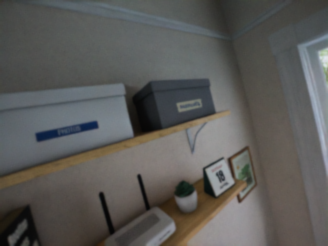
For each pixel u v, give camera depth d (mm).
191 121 428
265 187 1014
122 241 356
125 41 551
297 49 706
